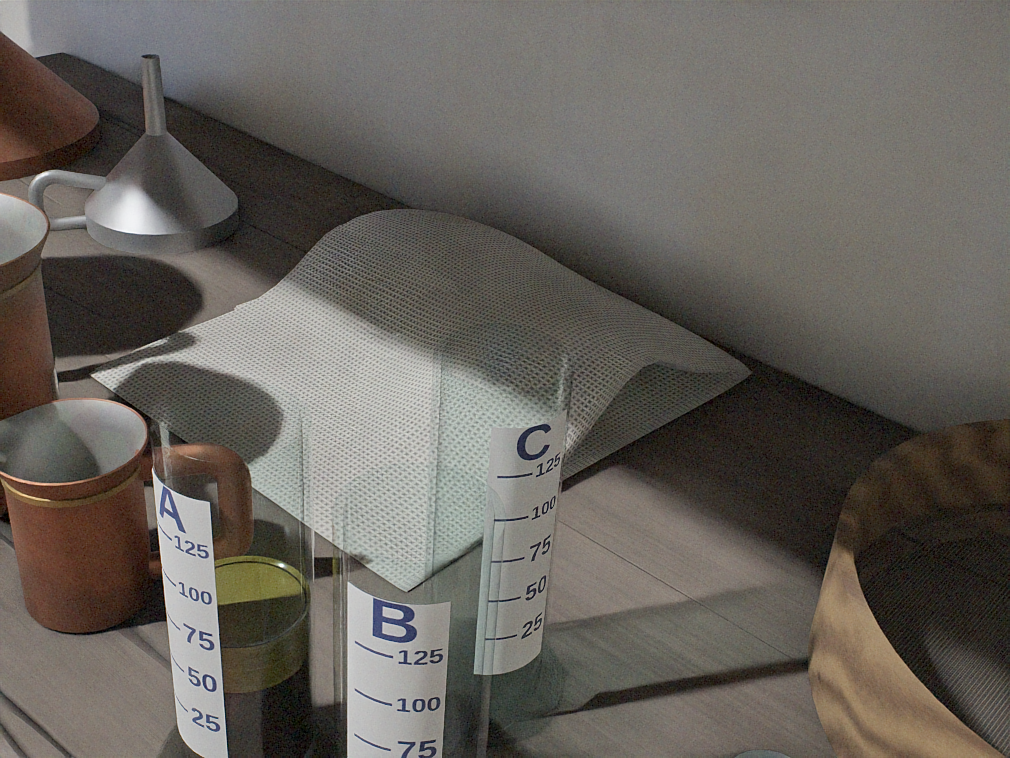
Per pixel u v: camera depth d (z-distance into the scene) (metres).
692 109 0.702
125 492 0.479
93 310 0.727
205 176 0.818
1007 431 0.571
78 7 1.102
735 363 0.698
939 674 0.488
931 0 0.590
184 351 0.685
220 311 0.736
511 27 0.770
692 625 0.528
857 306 0.675
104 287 0.752
